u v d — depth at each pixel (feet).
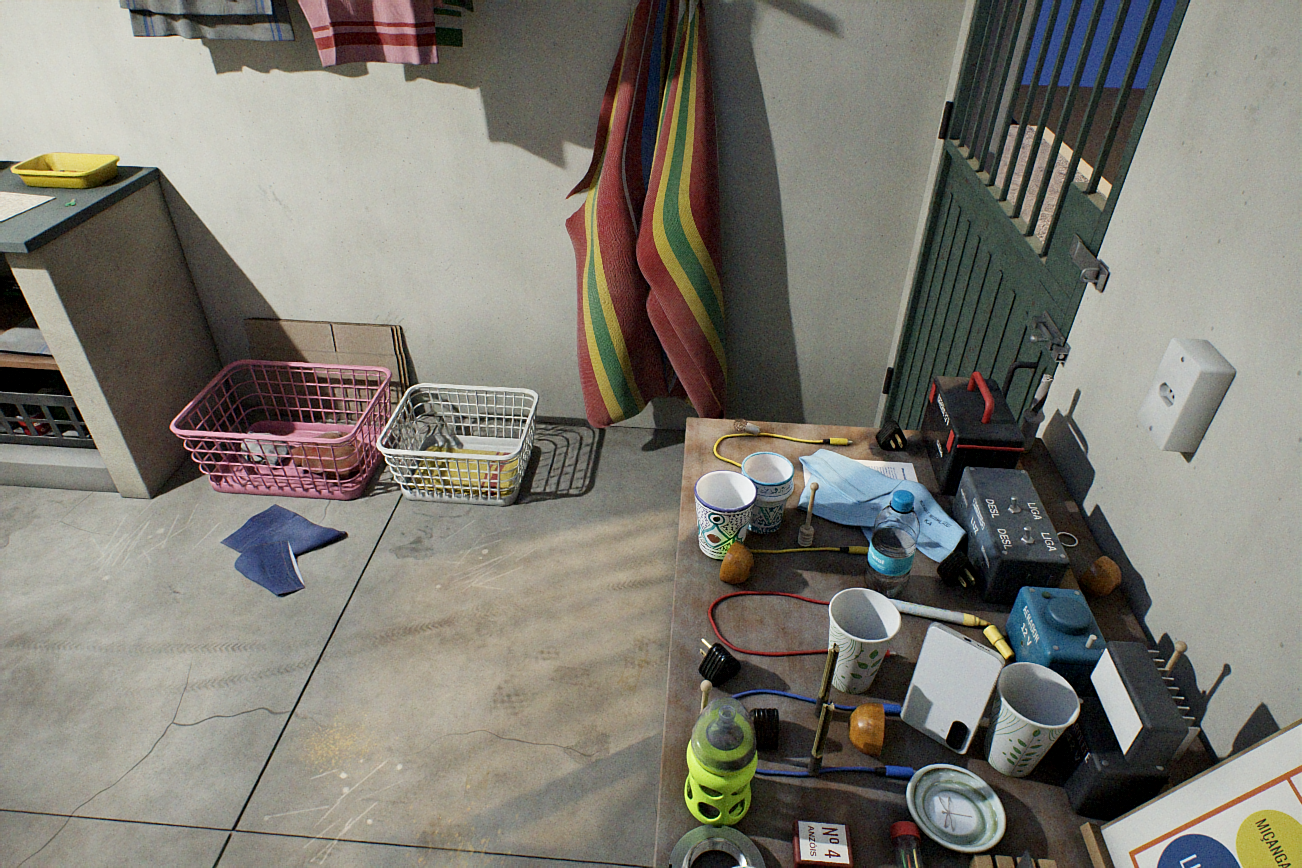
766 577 3.632
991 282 5.801
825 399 8.870
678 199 7.192
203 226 8.243
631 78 6.702
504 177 7.698
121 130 7.723
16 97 7.617
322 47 6.279
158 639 6.736
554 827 5.501
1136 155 3.789
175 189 8.032
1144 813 2.559
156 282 8.024
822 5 6.644
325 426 9.043
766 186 7.551
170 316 8.266
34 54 7.372
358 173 7.788
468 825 5.503
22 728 6.047
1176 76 3.498
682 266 7.476
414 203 7.921
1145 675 2.573
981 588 3.545
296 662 6.569
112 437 7.700
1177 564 3.286
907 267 7.907
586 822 5.533
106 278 7.349
